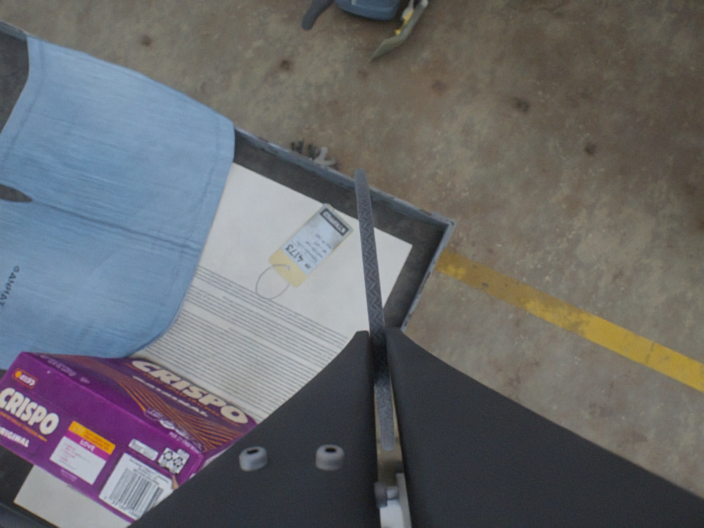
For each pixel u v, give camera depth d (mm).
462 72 1546
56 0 1632
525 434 60
